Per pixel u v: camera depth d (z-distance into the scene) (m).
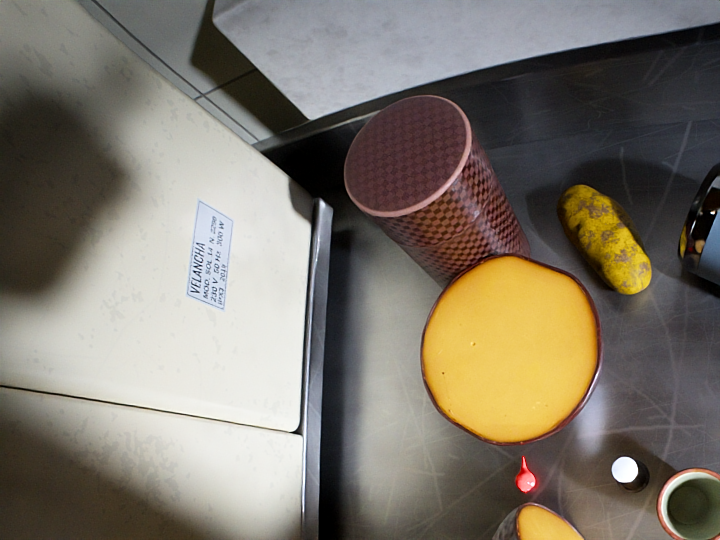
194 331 0.296
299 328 0.396
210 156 0.289
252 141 0.390
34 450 0.207
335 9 0.214
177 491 0.292
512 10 0.214
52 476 0.216
